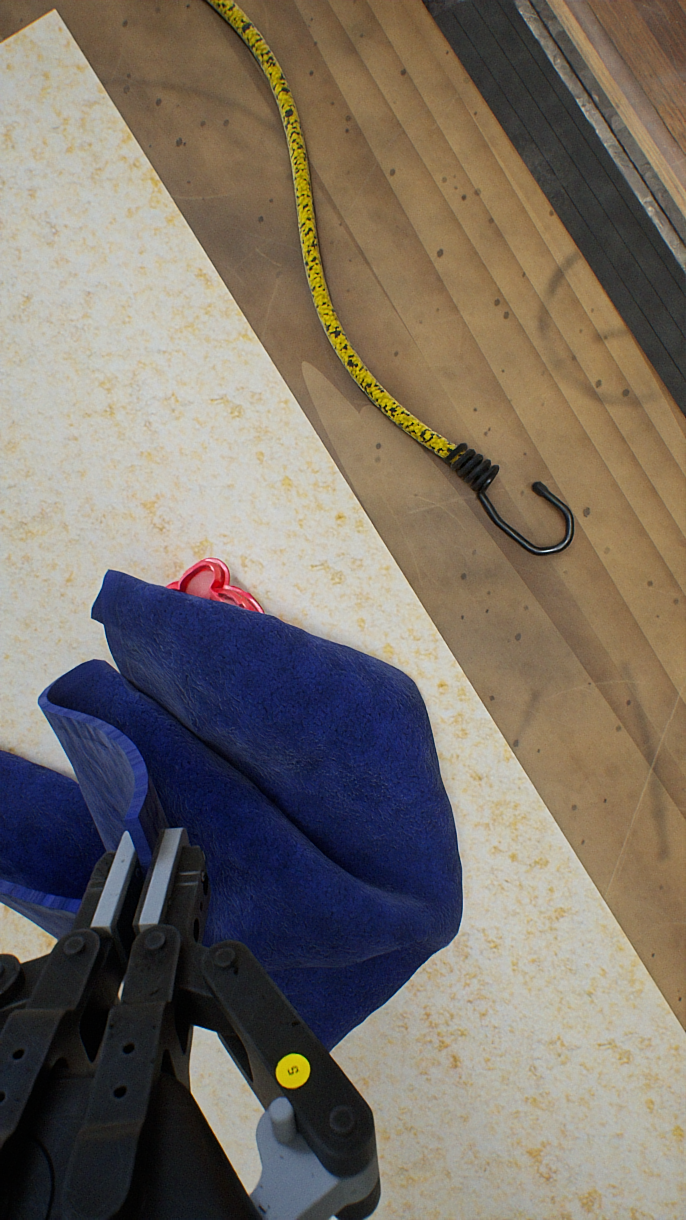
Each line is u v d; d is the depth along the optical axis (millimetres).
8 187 367
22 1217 139
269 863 311
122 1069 156
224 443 362
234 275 365
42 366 365
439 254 362
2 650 363
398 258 363
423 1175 354
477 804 356
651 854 355
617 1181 351
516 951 355
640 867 355
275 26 366
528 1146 353
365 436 362
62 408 365
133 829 214
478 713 357
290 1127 151
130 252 365
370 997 343
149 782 233
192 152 366
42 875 347
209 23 367
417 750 325
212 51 367
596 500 358
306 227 356
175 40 368
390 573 359
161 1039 164
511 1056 354
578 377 360
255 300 364
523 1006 354
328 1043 342
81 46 369
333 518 360
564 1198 352
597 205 1218
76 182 366
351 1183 147
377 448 362
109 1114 148
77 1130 152
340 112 365
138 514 363
